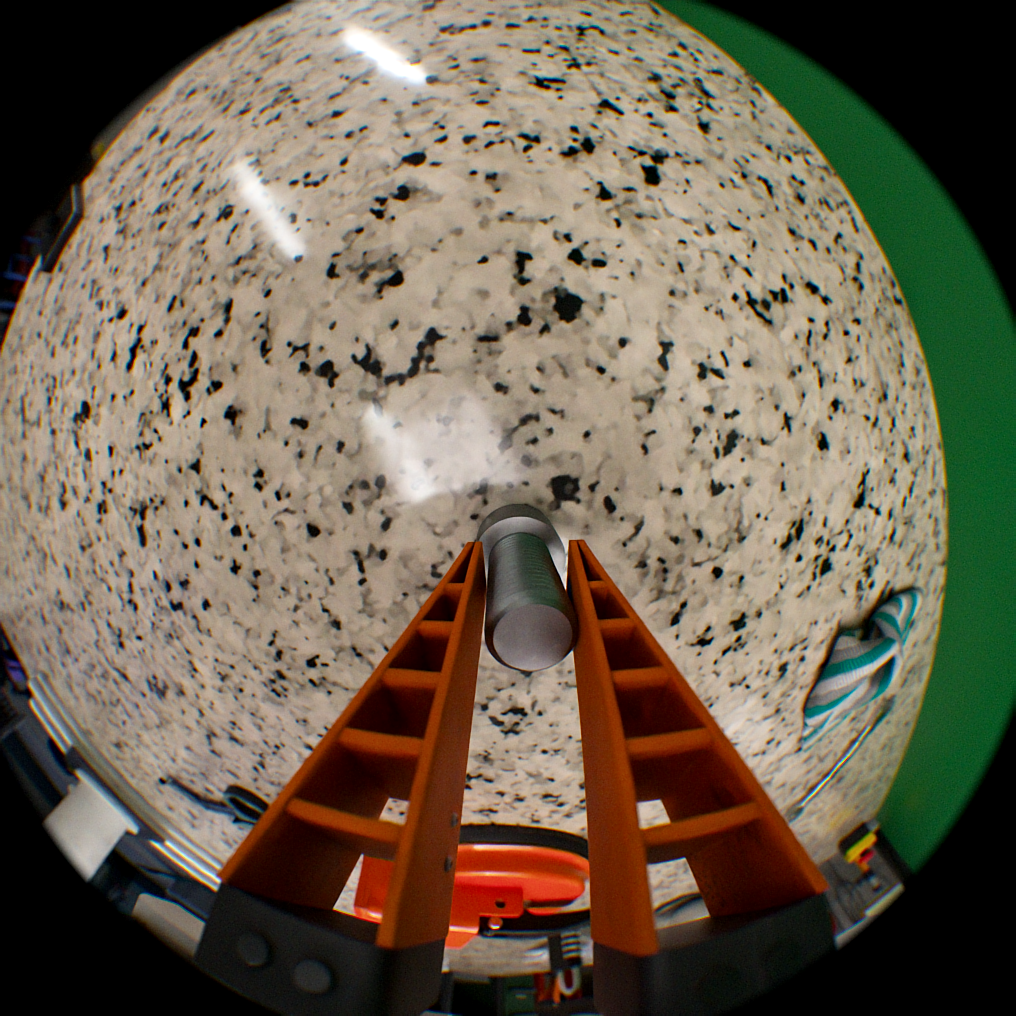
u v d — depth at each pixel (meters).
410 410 0.122
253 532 0.131
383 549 0.133
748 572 0.137
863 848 0.233
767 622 0.144
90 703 0.173
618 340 0.116
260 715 0.156
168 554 0.134
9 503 0.124
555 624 0.069
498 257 0.109
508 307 0.114
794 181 0.091
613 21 0.063
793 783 0.188
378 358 0.117
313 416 0.122
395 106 0.088
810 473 0.127
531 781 0.165
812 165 0.085
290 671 0.147
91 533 0.131
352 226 0.104
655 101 0.085
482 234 0.107
